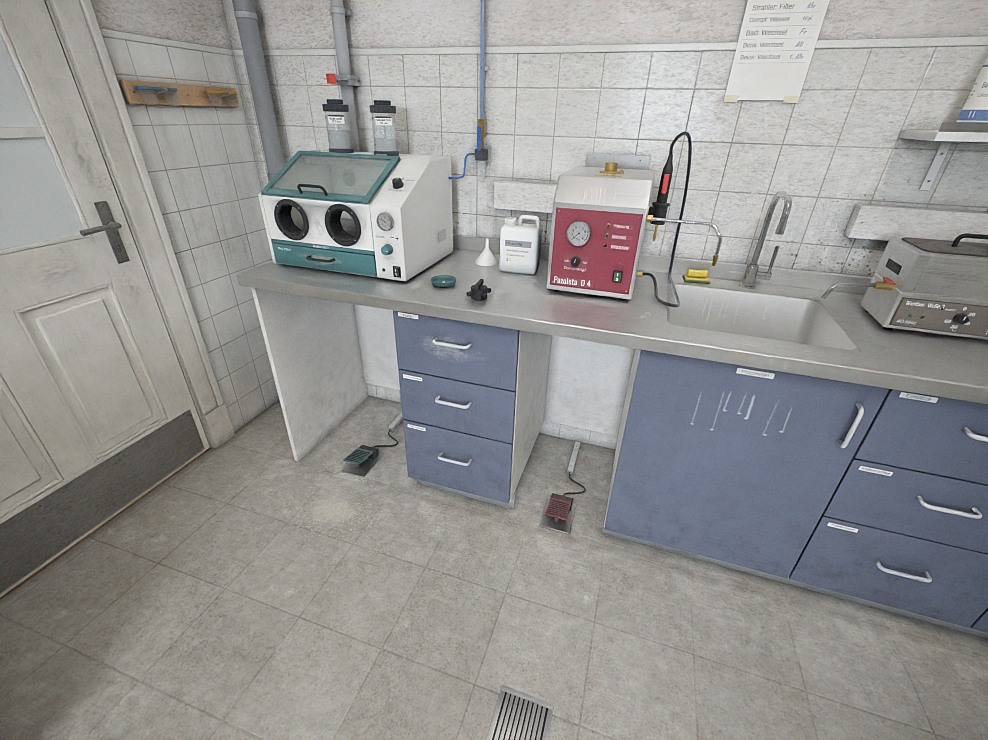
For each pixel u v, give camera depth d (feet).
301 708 4.059
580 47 4.972
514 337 4.606
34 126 4.514
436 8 5.273
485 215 6.192
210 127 6.141
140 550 5.456
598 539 5.738
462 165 5.980
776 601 5.061
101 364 5.420
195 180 6.071
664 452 4.668
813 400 3.946
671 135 5.089
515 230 5.315
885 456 3.972
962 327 4.048
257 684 4.220
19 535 4.942
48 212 4.733
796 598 5.100
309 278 5.230
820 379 3.847
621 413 6.863
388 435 7.478
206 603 4.893
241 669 4.329
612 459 7.080
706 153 5.062
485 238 6.283
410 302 4.685
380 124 5.358
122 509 5.958
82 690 4.155
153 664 4.354
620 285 4.690
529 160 5.686
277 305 5.913
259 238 7.238
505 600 4.993
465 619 4.796
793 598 5.099
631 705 4.137
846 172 4.752
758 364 3.847
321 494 6.302
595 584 5.188
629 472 4.925
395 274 5.104
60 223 4.844
